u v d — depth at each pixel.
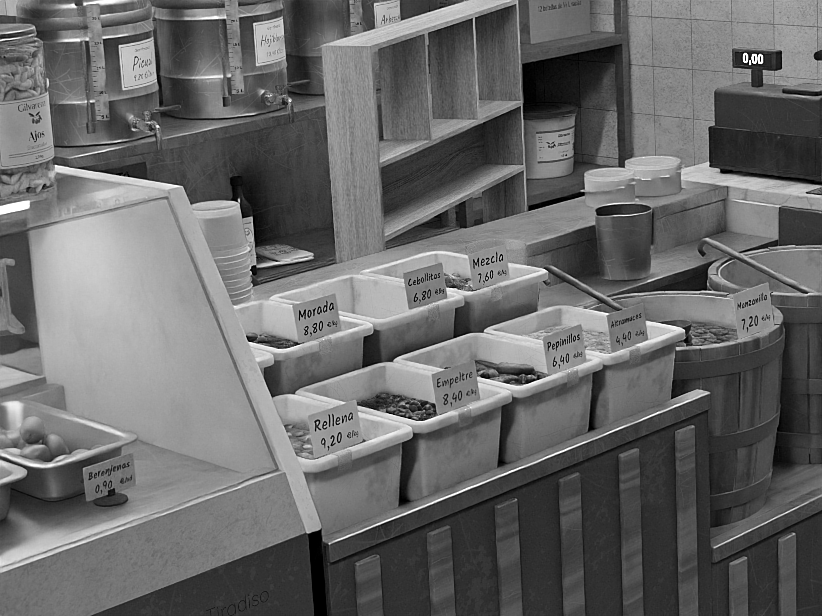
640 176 4.359
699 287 4.178
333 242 5.773
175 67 5.243
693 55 6.070
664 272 4.121
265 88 5.262
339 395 3.249
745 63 4.503
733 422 3.609
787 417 3.944
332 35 5.477
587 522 3.249
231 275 3.546
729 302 3.869
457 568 3.048
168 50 5.249
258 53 5.228
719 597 3.536
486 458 3.134
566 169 6.249
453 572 3.043
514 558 3.123
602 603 3.307
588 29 6.229
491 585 3.108
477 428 3.103
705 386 3.568
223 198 5.711
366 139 4.516
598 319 3.538
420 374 3.257
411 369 3.275
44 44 4.906
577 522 3.217
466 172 5.231
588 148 6.451
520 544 3.142
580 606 3.254
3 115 2.841
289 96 5.549
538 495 3.155
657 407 3.354
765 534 3.596
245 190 5.763
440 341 3.465
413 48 4.720
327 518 2.914
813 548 3.723
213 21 5.169
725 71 5.997
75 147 4.955
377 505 2.982
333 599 2.875
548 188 6.086
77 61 4.898
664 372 3.411
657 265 4.181
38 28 4.901
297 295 3.569
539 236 4.051
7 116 2.843
